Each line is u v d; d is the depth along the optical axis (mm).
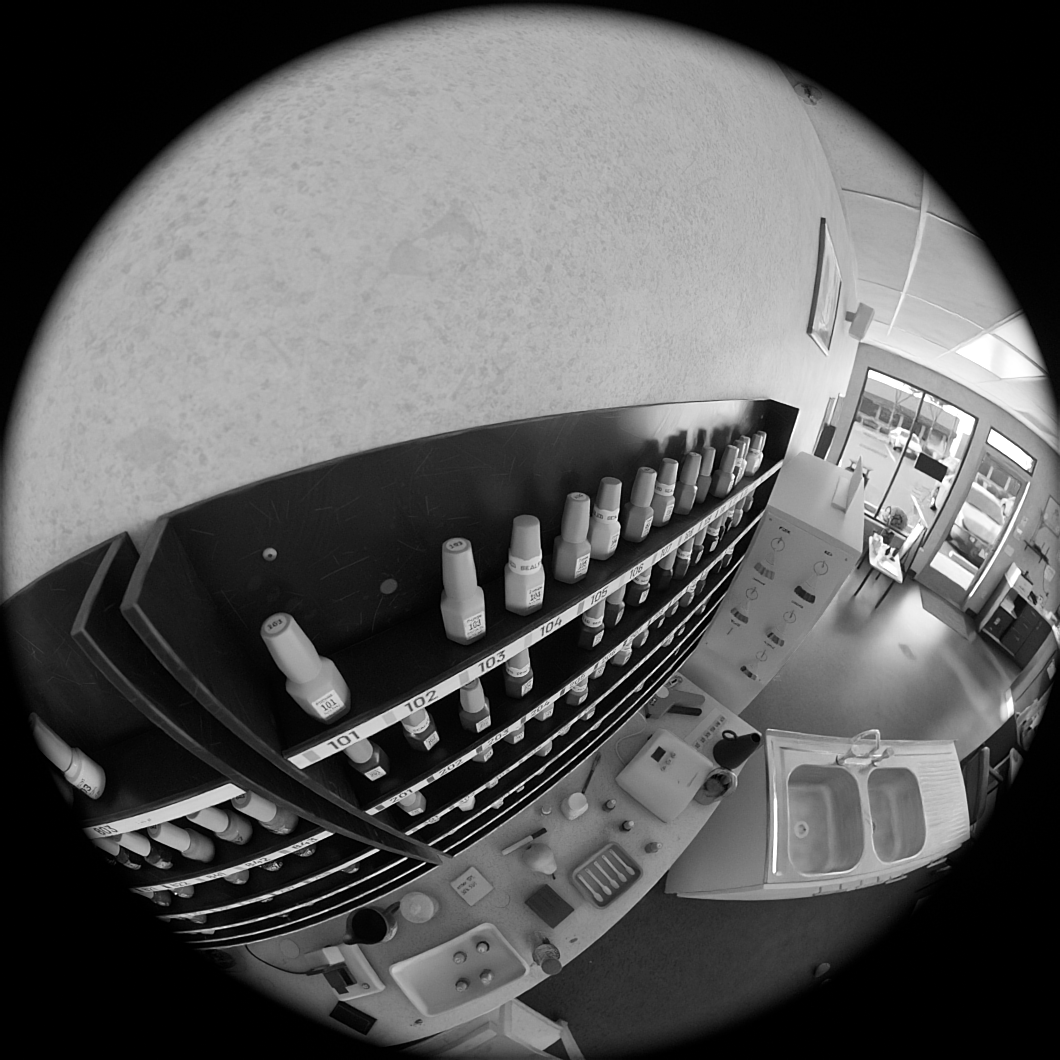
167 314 72
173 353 83
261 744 117
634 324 253
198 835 127
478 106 91
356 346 139
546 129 118
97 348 53
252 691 138
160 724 76
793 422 582
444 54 56
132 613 62
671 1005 451
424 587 236
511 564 231
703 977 555
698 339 326
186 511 111
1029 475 1221
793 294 486
